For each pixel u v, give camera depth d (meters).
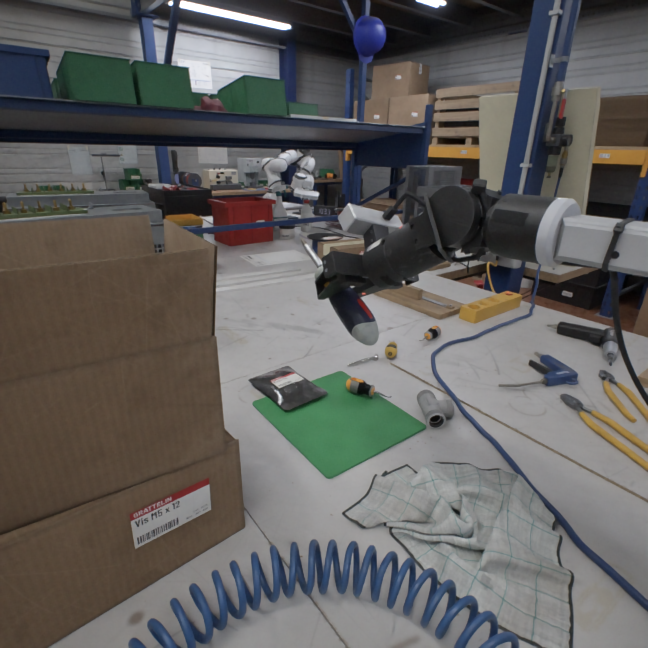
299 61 6.061
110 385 0.388
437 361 1.025
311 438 0.745
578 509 0.615
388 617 0.467
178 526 0.491
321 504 0.613
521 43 4.788
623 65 4.111
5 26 4.111
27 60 1.436
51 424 0.371
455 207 0.395
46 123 1.790
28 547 0.384
